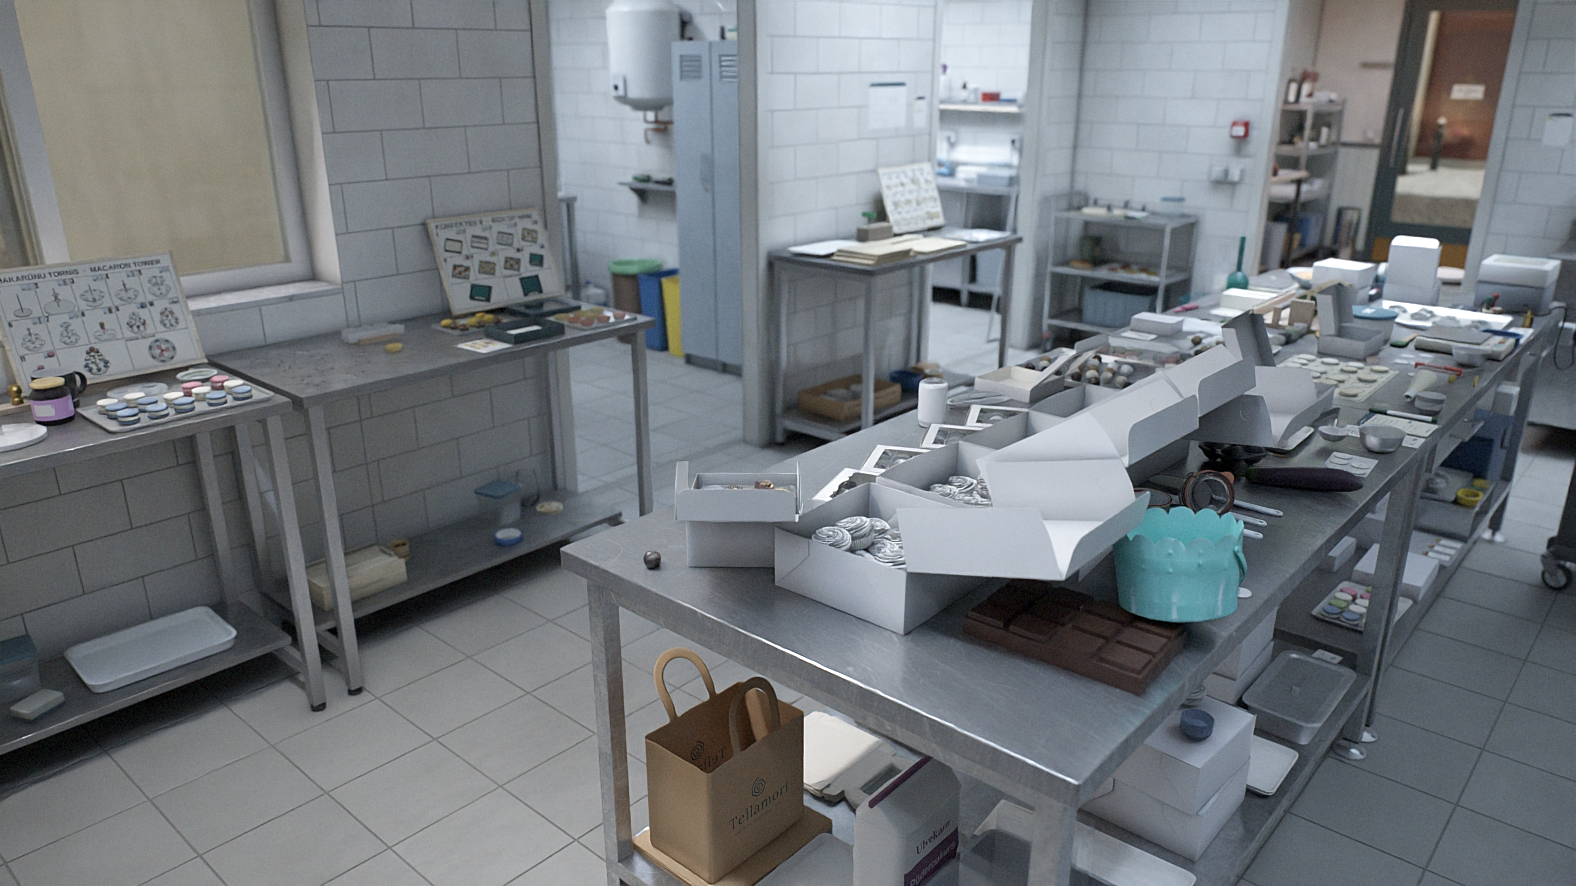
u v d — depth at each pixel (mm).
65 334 2795
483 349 3220
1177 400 1788
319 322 3375
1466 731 2942
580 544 1930
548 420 4071
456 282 3596
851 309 5380
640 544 1930
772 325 4965
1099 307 6466
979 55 7911
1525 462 4904
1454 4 8804
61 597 2999
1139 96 6361
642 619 3528
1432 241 3674
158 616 3206
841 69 4934
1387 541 2646
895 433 2502
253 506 3277
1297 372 2168
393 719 2993
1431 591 3194
